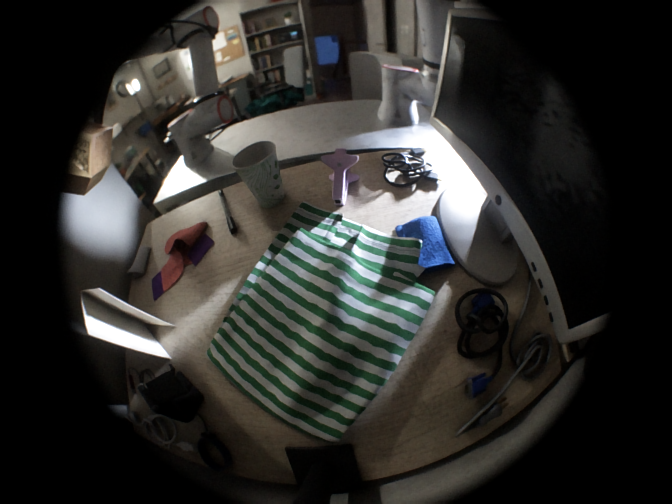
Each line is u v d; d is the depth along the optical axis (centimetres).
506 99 14.6
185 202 158.5
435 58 29.7
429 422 17.0
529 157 15.1
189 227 37.8
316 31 337.6
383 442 16.3
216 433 16.4
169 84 152.9
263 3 90.6
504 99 14.8
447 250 29.0
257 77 196.2
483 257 27.0
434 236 29.8
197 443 14.4
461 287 26.5
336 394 20.3
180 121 44.9
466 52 15.8
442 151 43.5
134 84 85.8
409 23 98.8
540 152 13.0
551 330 18.6
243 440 16.4
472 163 27.4
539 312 21.2
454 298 25.9
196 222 38.2
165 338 24.9
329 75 494.2
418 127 58.1
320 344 23.0
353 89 138.5
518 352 19.0
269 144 31.5
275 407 18.6
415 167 38.5
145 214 43.6
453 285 26.9
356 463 14.3
